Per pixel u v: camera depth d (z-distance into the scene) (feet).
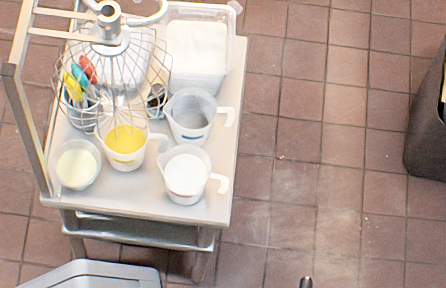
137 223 7.907
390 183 10.129
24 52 5.039
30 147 5.779
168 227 7.938
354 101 10.496
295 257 9.593
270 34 10.694
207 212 6.935
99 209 6.822
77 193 6.829
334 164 10.121
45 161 6.230
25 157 9.574
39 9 5.109
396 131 10.422
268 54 10.573
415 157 9.779
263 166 9.974
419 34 11.025
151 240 7.863
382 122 10.435
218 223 6.922
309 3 10.960
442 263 9.825
